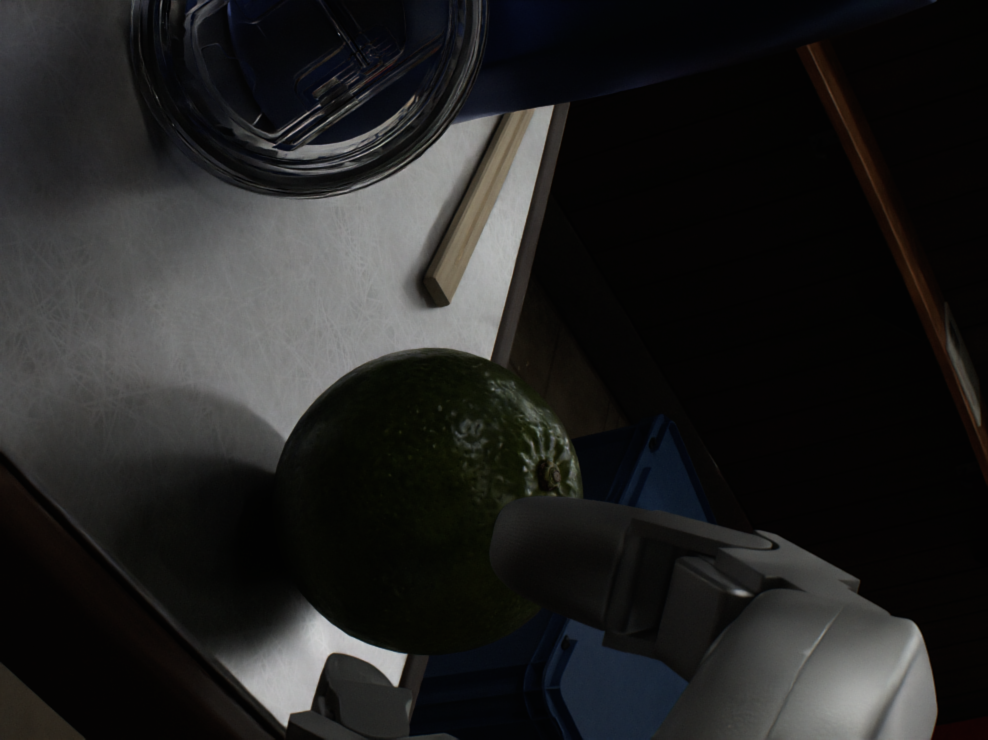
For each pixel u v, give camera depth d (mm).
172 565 362
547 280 2682
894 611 2982
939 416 2605
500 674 1784
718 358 2682
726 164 2415
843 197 2375
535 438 360
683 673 272
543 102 416
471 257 512
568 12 377
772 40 368
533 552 308
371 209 471
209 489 380
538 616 1871
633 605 296
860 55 2200
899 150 2282
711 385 2729
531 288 2661
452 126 526
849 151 2169
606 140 2455
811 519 2877
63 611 344
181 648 359
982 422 2488
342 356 439
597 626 299
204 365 390
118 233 378
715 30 366
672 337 2682
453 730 1792
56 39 379
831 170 2350
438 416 355
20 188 356
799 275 2504
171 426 375
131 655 349
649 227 2541
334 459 358
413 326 473
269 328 415
